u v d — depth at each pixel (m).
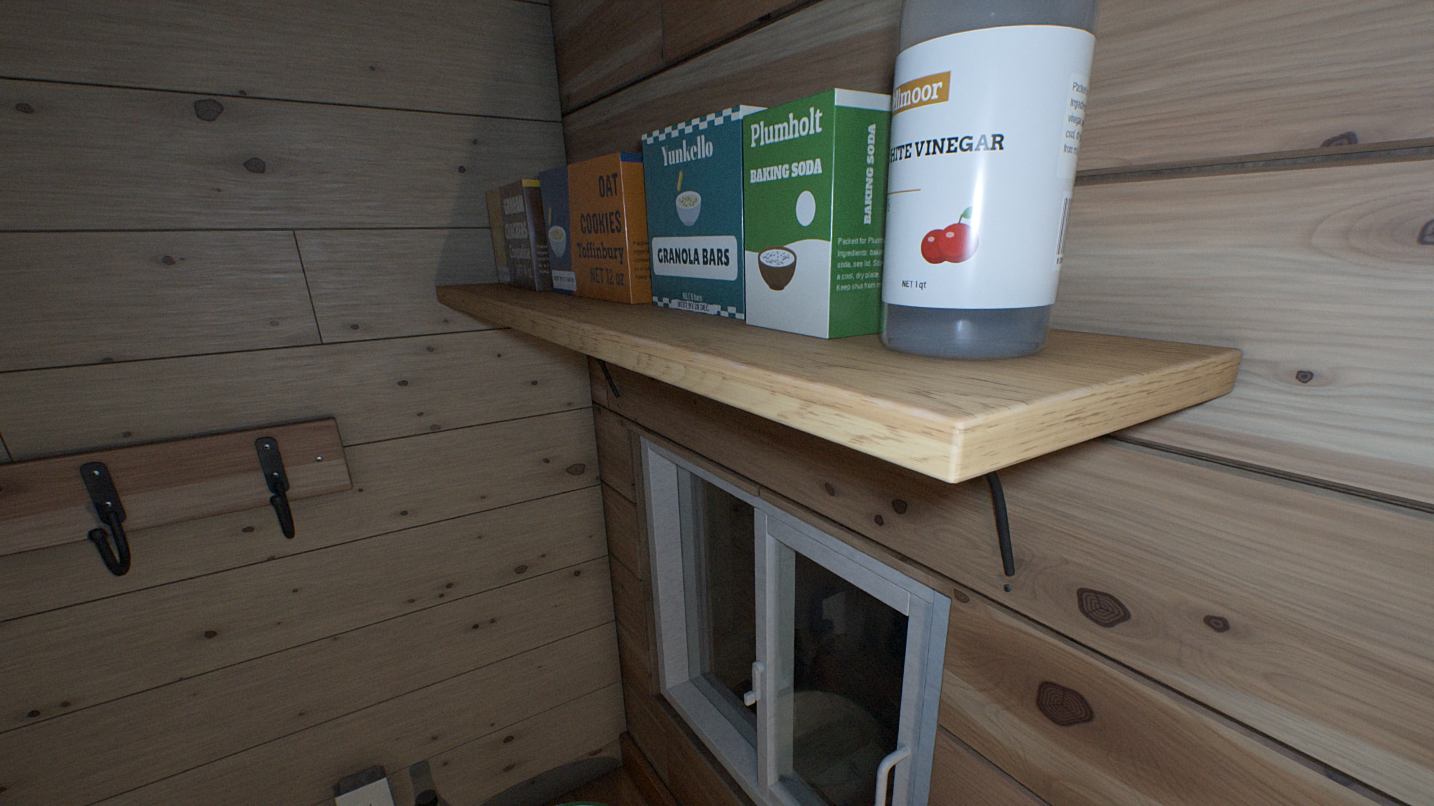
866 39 0.447
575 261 0.636
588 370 1.036
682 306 0.507
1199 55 0.296
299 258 0.786
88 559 0.757
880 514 0.541
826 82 0.486
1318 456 0.291
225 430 0.794
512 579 1.067
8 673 0.746
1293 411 0.295
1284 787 0.333
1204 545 0.339
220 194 0.729
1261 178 0.287
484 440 0.976
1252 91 0.283
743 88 0.567
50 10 0.623
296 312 0.800
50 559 0.738
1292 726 0.323
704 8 0.587
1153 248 0.328
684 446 0.828
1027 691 0.455
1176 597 0.356
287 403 0.822
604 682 1.237
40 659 0.759
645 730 1.208
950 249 0.270
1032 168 0.255
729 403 0.304
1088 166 0.346
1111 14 0.321
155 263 0.716
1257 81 0.281
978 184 0.258
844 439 0.241
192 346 0.754
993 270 0.268
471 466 0.976
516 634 1.101
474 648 1.065
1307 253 0.279
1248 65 0.282
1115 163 0.335
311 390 0.832
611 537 1.128
